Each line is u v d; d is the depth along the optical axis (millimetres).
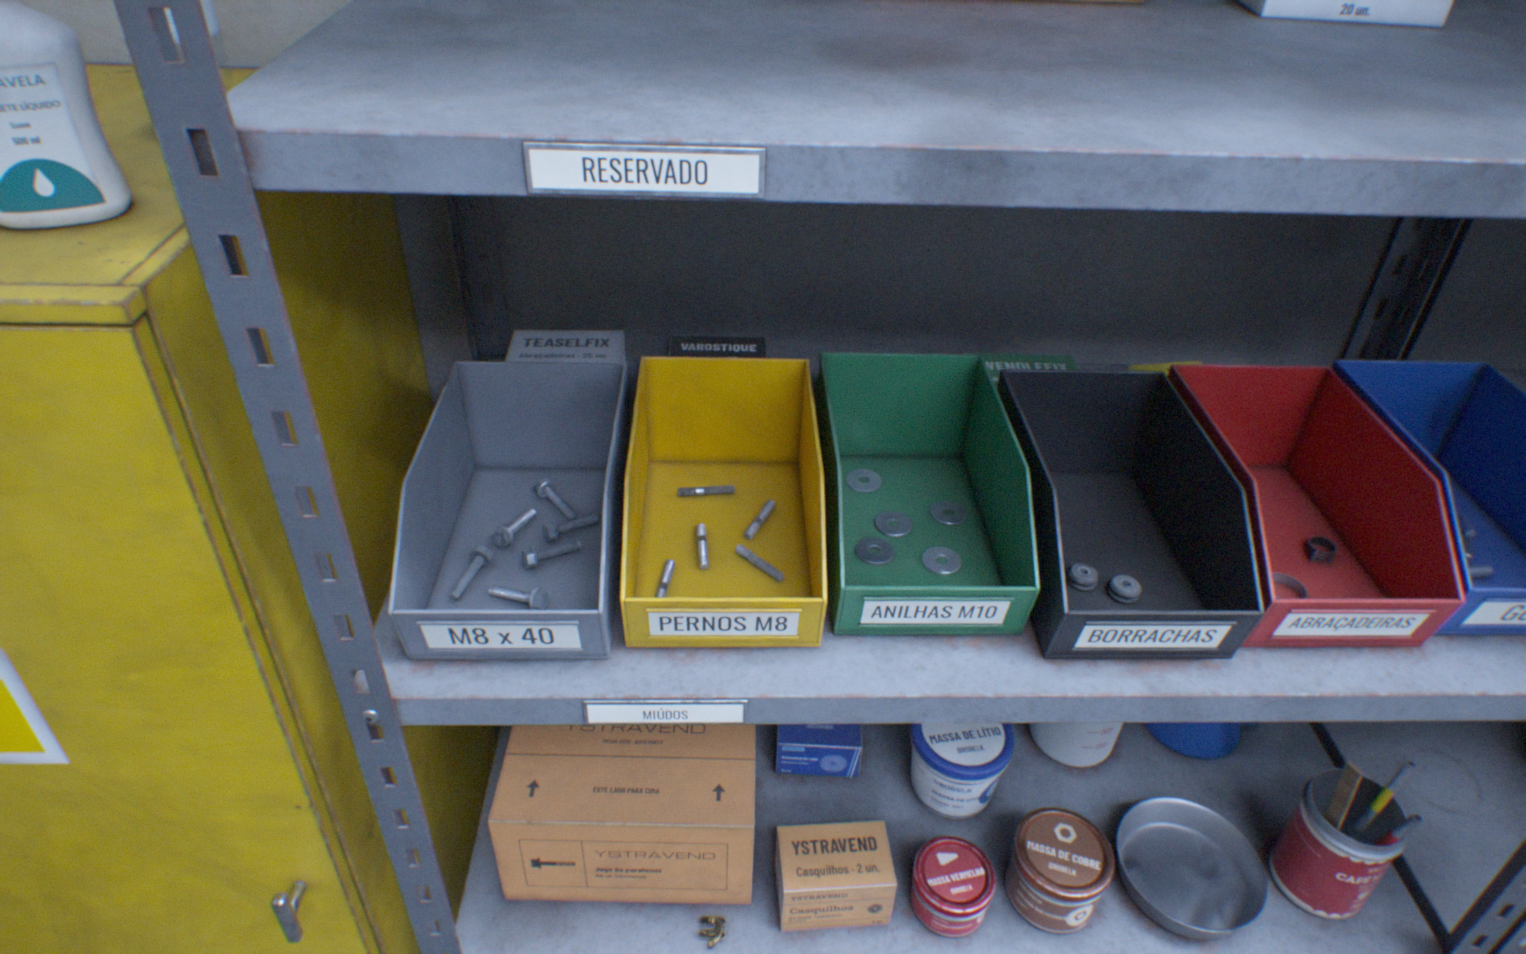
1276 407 893
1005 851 1055
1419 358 1111
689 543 813
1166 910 1004
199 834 797
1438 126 531
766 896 1004
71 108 571
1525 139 518
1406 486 769
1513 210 504
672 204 975
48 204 587
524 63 563
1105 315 1065
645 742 992
